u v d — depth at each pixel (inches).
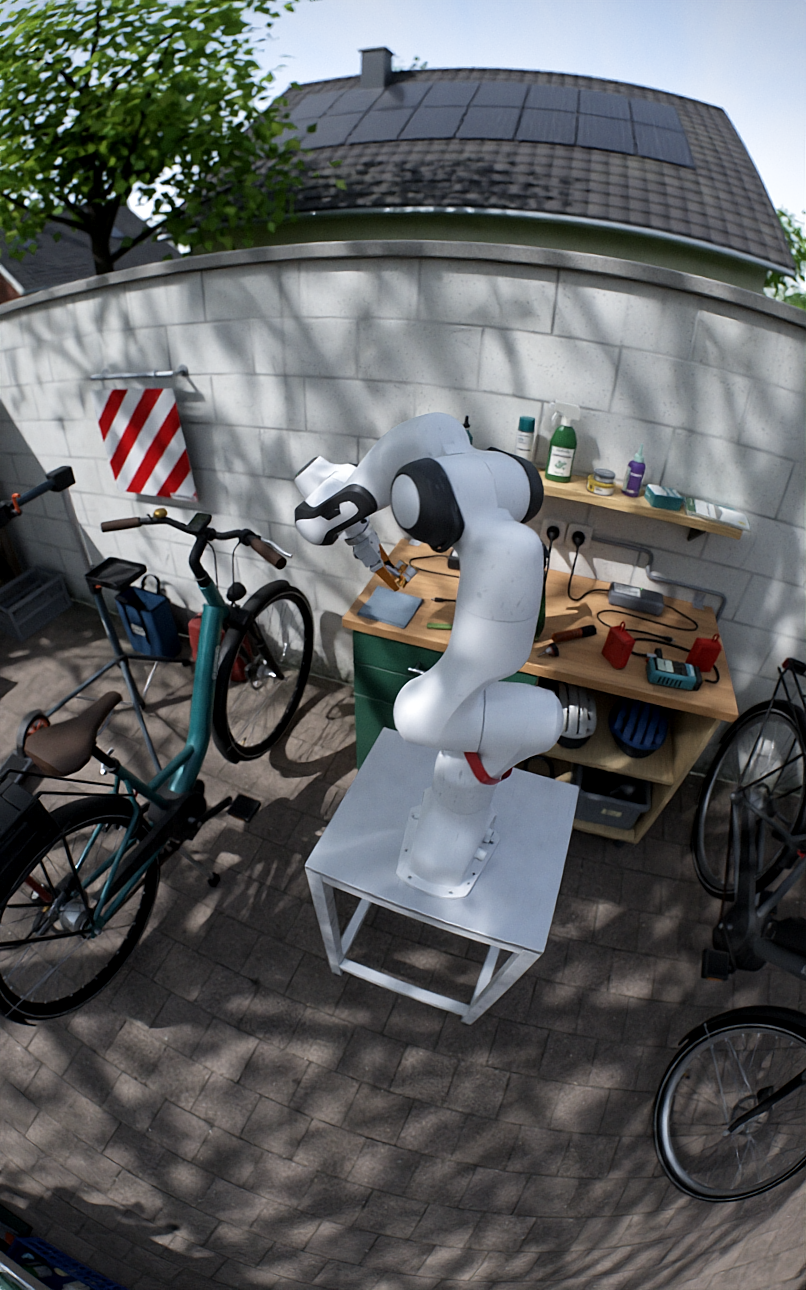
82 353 73.65
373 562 43.49
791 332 38.81
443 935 59.05
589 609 59.92
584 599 61.61
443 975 54.70
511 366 54.23
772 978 47.42
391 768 42.35
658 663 49.26
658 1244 16.18
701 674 50.47
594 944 56.64
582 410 54.10
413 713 28.22
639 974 52.39
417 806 38.91
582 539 61.02
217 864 66.44
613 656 51.07
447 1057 46.28
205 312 62.75
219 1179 32.00
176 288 61.71
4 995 32.88
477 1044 47.41
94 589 71.57
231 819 72.55
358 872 34.73
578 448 56.88
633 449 54.28
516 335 51.90
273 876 65.50
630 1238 19.59
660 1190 25.98
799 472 46.83
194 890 62.94
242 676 94.52
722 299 39.70
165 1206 26.83
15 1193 18.62
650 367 48.20
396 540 74.12
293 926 59.78
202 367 68.22
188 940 57.08
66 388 79.37
